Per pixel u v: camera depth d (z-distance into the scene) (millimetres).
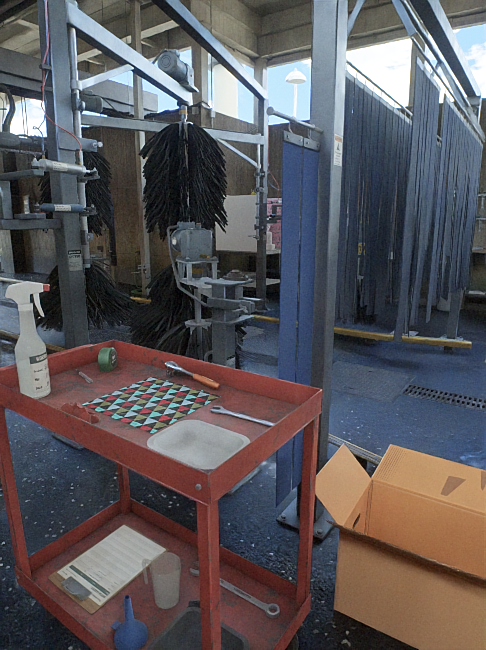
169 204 3542
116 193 8350
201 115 6876
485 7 5931
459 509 1419
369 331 4549
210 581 763
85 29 2193
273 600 1250
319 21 1385
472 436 2540
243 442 868
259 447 834
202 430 937
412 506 1509
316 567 1573
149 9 6832
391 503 1551
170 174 3476
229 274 1983
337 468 1489
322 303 1579
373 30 6821
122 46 2544
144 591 1278
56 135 2118
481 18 6068
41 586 1286
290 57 7844
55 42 2035
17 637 1278
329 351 1656
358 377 3519
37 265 10464
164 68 3212
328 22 1369
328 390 1703
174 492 2020
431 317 5729
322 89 1425
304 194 1411
